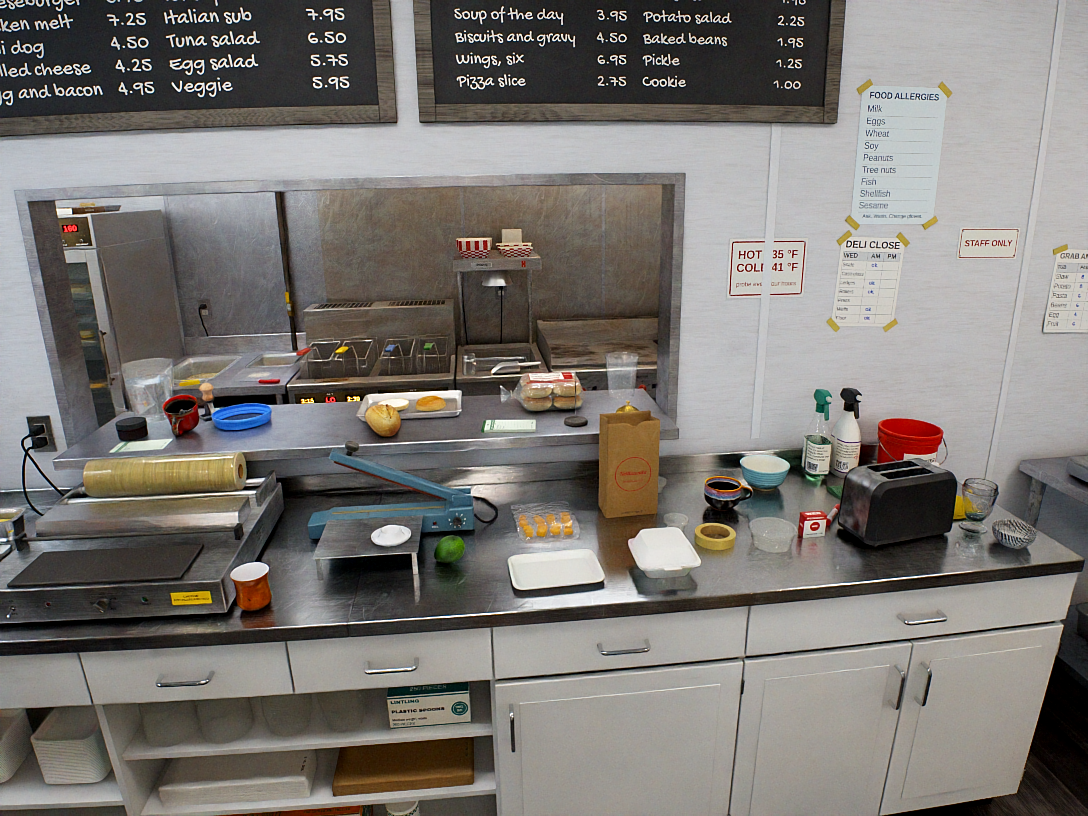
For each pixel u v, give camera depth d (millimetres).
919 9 1948
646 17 1866
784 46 1926
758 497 2082
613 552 1782
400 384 3391
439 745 1840
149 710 1740
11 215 1836
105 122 1780
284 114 1827
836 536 1839
